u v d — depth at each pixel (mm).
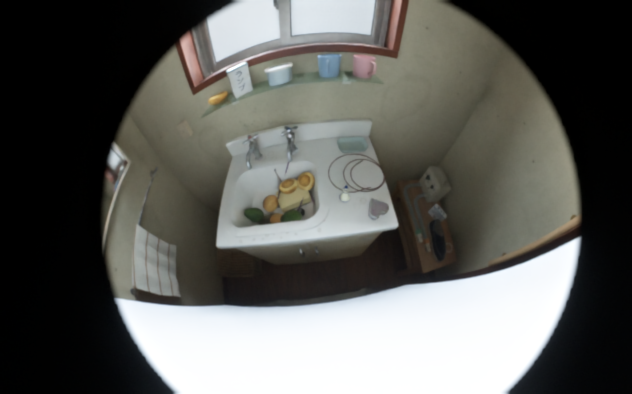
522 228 351
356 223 530
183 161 526
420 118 617
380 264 1241
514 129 278
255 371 60
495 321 51
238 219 555
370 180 597
